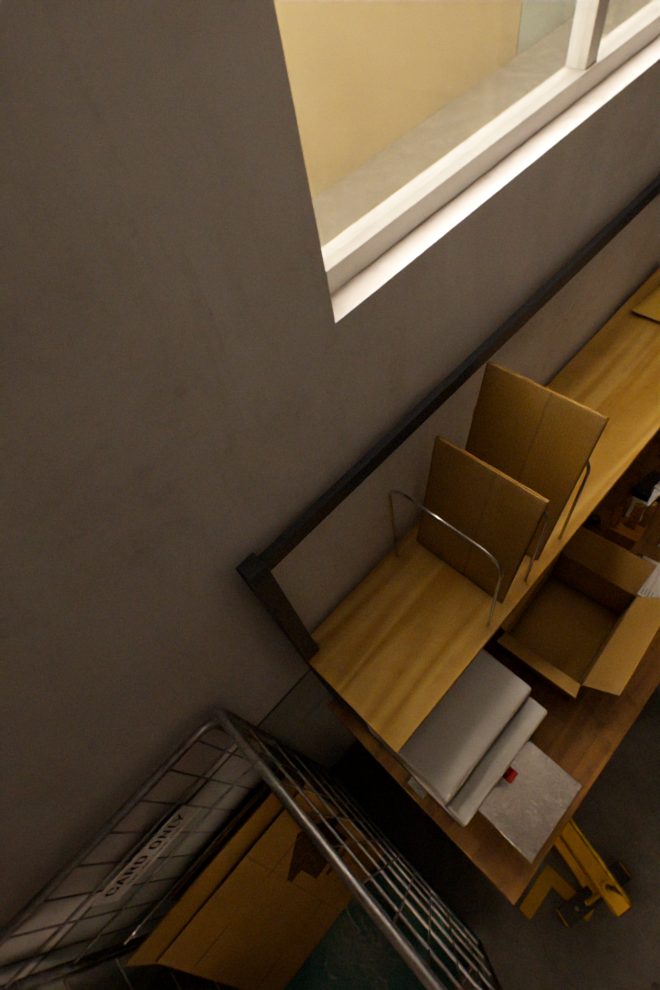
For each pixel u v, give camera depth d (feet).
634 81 3.171
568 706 5.116
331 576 3.866
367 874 3.339
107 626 2.351
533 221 3.195
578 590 5.689
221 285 1.822
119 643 2.479
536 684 5.276
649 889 6.453
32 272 1.377
